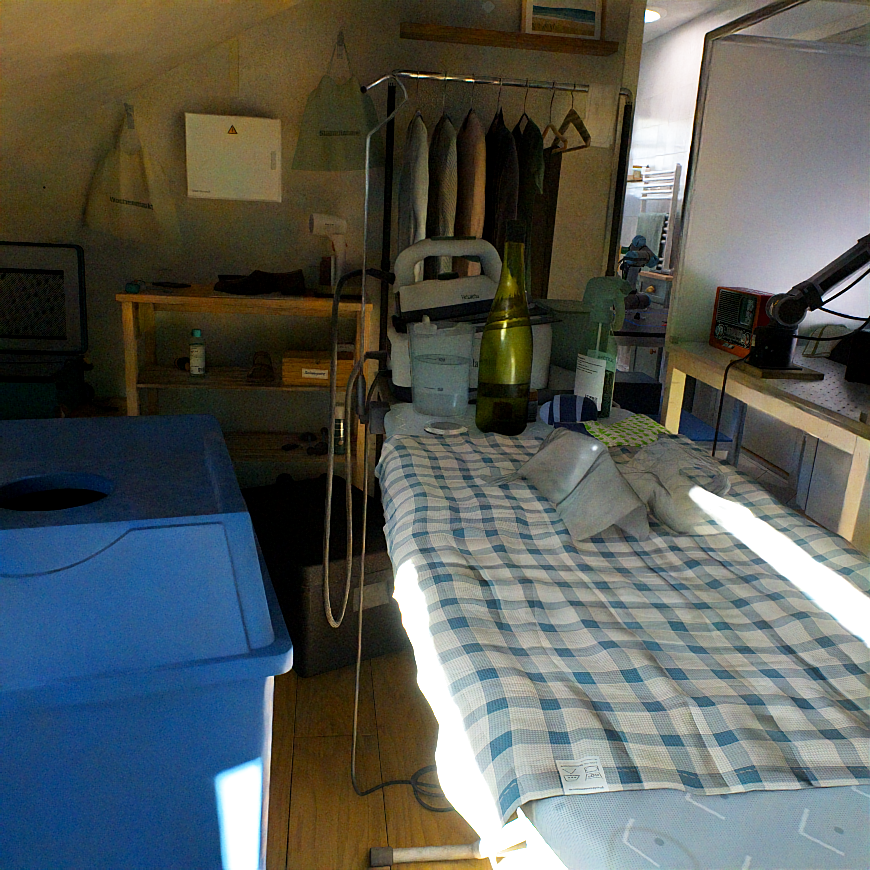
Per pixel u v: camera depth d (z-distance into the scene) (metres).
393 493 0.885
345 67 2.717
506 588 0.652
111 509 0.941
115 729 0.855
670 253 5.066
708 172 1.993
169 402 2.944
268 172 2.696
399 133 2.800
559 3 2.731
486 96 2.806
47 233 2.729
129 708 0.853
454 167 2.381
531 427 1.179
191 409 2.962
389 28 2.703
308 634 2.017
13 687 0.790
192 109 2.686
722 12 4.554
